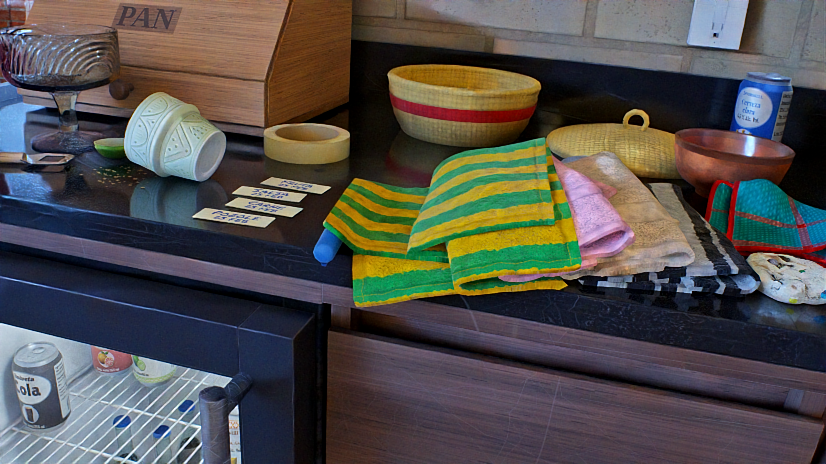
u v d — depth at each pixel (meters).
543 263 0.498
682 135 0.793
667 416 0.532
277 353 0.554
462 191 0.582
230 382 0.557
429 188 0.694
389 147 0.879
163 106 0.677
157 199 0.649
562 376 0.544
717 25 0.957
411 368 0.579
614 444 0.553
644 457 0.550
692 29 0.968
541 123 1.074
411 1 1.083
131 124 0.670
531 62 1.046
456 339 0.618
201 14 0.875
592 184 0.551
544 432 0.566
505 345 0.607
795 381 0.495
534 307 0.530
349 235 0.554
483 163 0.627
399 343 0.576
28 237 0.643
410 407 0.593
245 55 0.842
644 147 0.863
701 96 0.998
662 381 0.579
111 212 0.611
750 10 0.962
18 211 0.635
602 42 1.033
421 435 0.601
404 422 0.601
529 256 0.502
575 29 1.033
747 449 0.524
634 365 0.581
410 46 1.086
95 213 0.611
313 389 0.612
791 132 0.981
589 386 0.541
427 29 1.096
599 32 1.026
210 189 0.685
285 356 0.553
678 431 0.534
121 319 0.587
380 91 1.125
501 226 0.519
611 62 1.037
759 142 0.792
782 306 0.518
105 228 0.614
